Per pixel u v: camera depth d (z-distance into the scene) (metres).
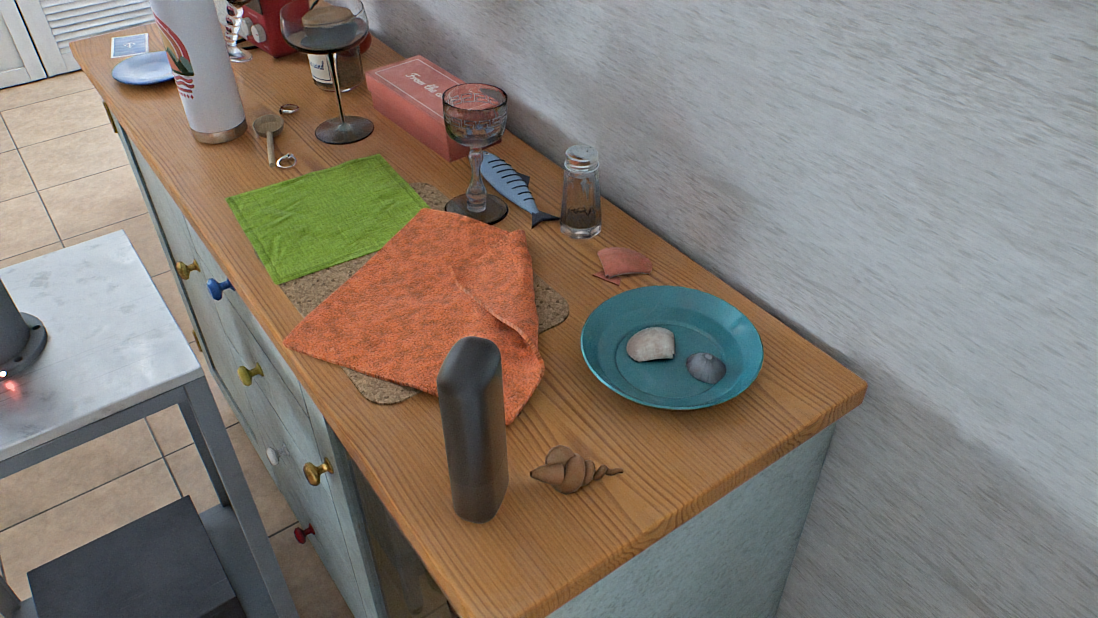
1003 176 0.610
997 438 0.705
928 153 0.653
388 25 1.387
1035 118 0.575
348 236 0.957
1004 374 0.675
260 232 0.967
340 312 0.851
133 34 1.421
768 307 0.879
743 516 0.821
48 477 1.770
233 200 1.023
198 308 1.613
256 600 1.382
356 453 0.724
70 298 1.051
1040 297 0.624
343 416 0.752
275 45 1.307
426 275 0.895
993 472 0.722
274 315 0.859
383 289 0.878
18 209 2.553
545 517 0.667
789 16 0.711
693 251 0.947
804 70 0.720
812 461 0.854
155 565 1.320
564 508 0.673
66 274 1.089
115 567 1.319
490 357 0.575
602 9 0.912
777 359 0.801
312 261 0.922
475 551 0.644
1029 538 0.718
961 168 0.635
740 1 0.749
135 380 0.939
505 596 0.614
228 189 1.044
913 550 0.842
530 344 0.779
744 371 0.767
